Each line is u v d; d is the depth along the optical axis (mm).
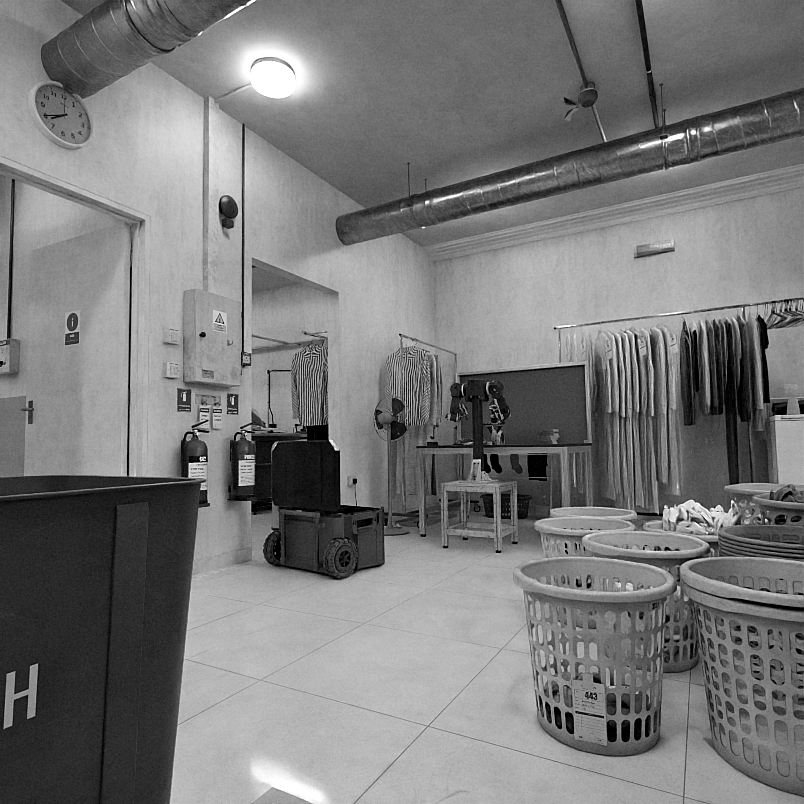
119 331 3030
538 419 4765
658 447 4607
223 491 3437
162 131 3158
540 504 5346
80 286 3212
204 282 3358
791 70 3268
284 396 7413
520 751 1321
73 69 2532
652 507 4545
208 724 1473
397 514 4903
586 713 1305
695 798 1138
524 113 3654
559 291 5607
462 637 2101
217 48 3012
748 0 2741
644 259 5212
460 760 1288
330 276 4551
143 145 3044
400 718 1489
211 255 3374
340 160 4220
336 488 3060
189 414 3235
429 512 4469
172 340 3102
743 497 2506
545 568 1636
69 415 3199
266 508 6129
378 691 1654
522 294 5803
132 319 3051
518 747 1339
